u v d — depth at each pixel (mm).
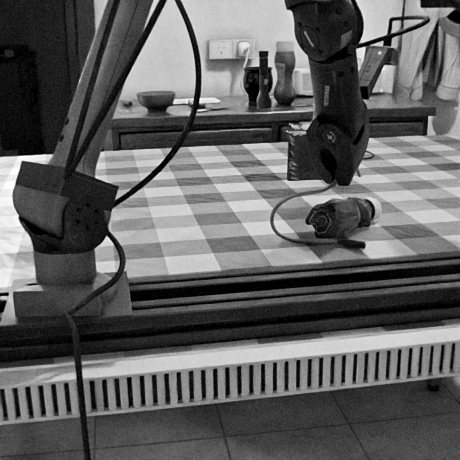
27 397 710
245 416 2078
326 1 900
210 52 2277
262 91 2045
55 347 741
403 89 2320
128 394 729
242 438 1971
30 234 753
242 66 2338
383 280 829
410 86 2292
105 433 2004
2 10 5334
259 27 2309
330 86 956
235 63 2332
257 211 1270
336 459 1868
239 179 1510
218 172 1578
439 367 784
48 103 5586
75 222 702
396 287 808
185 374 730
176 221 1220
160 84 2317
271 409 2112
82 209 704
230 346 766
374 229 1156
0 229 1195
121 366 733
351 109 984
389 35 921
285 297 787
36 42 5439
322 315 793
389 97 2249
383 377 774
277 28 2318
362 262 889
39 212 720
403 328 799
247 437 1975
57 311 732
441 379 2258
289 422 2043
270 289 845
